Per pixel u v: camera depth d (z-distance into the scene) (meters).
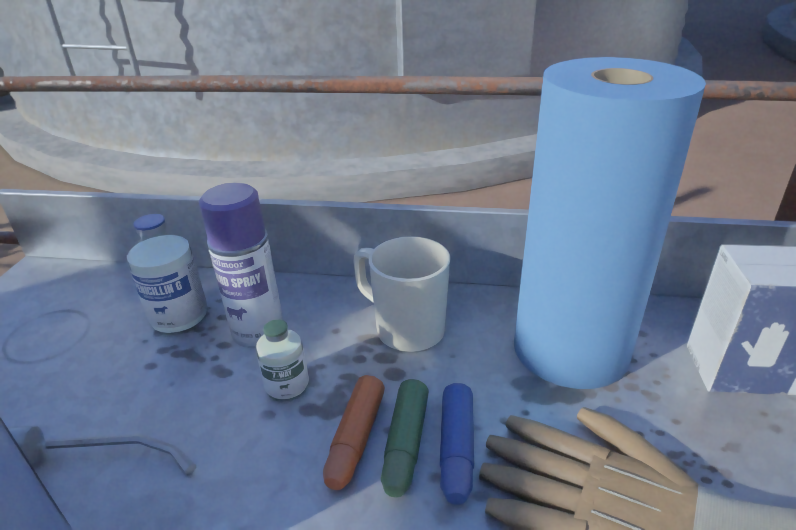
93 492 0.462
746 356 0.499
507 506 0.421
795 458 0.463
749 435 0.484
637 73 0.439
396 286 0.539
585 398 0.528
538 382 0.547
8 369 0.589
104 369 0.585
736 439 0.482
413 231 0.658
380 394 0.518
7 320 0.660
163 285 0.586
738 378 0.514
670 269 0.632
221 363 0.586
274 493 0.456
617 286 0.468
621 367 0.535
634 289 0.476
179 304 0.606
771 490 0.440
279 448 0.494
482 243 0.652
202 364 0.586
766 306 0.467
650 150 0.401
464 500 0.432
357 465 0.476
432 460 0.477
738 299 0.476
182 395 0.550
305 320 0.640
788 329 0.478
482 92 0.678
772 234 0.589
